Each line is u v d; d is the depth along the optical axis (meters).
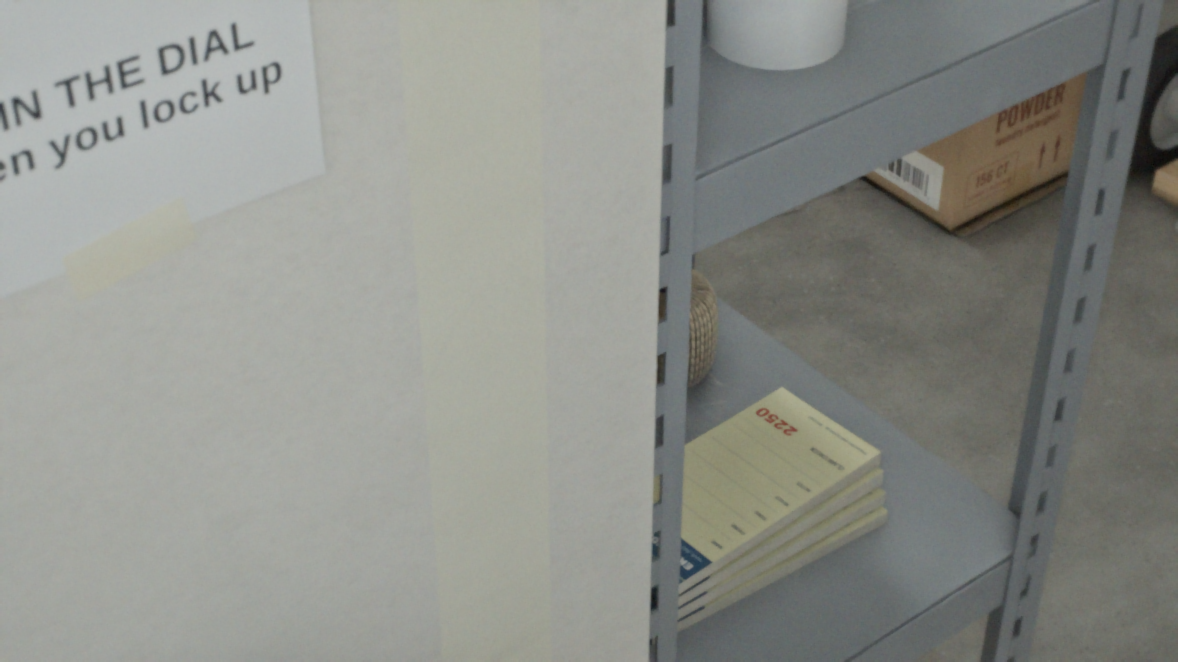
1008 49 0.947
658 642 1.011
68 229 0.617
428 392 0.764
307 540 0.763
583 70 0.729
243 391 0.701
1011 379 2.168
